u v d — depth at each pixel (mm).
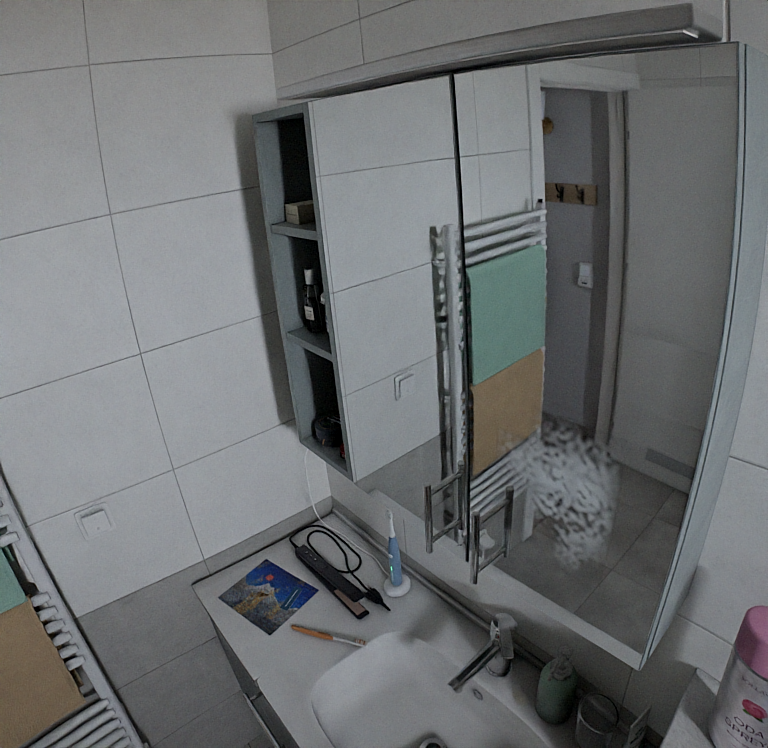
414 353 712
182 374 1104
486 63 500
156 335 1052
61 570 972
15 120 797
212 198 1080
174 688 1203
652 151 387
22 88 793
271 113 858
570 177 458
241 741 1397
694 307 391
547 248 499
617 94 397
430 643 981
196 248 1078
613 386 474
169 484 1121
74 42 833
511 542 646
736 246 359
